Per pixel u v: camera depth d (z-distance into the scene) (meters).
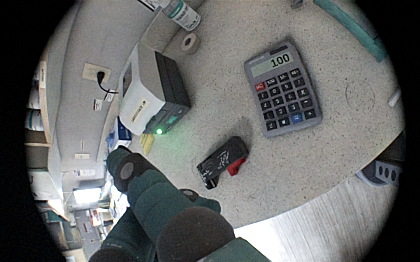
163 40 0.417
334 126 0.164
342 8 0.108
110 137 0.560
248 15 0.253
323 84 0.173
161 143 0.412
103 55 0.353
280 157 0.214
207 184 0.271
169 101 0.274
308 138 0.188
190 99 0.344
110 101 0.533
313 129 0.184
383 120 0.110
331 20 0.149
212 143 0.297
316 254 0.737
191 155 0.332
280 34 0.213
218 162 0.258
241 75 0.262
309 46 0.182
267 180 0.224
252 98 0.248
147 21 0.344
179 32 0.405
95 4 0.199
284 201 0.203
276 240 0.971
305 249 0.806
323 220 0.769
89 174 0.926
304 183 0.187
